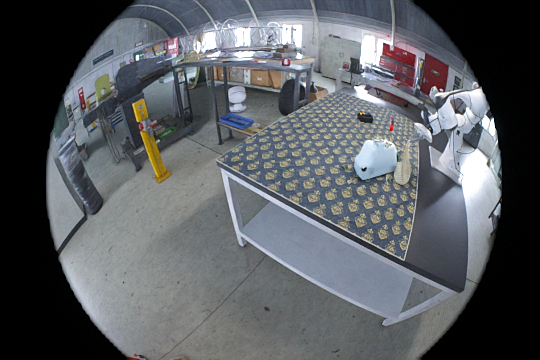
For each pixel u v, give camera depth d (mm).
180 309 999
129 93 1765
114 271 1084
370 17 3197
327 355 787
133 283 1060
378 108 1485
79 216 1291
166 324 884
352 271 1025
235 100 2983
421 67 1743
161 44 6075
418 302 937
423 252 515
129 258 1217
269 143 981
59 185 931
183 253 1335
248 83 3737
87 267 997
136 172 2031
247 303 1093
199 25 6486
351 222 637
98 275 991
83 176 1252
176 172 2022
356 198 717
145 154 2076
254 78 3566
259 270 1277
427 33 2287
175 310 985
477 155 2802
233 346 849
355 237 604
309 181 784
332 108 1364
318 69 5775
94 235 1292
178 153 2290
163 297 1041
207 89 4345
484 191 1783
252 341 888
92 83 5305
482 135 2860
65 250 992
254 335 922
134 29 5633
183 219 1571
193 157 2219
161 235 1432
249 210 1667
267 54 3572
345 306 1051
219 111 3200
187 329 894
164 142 2267
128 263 1180
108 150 2497
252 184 805
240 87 2929
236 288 1169
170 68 2150
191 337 853
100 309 743
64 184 1009
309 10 4026
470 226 1345
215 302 1079
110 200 1671
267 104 3389
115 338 597
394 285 910
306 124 1143
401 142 1063
